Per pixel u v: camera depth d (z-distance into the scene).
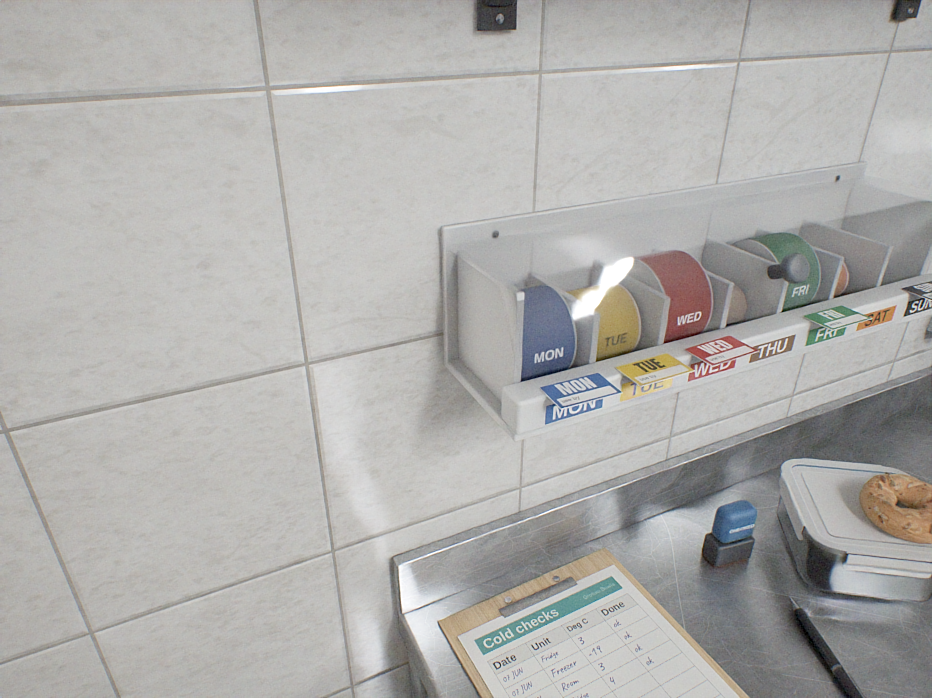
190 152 0.404
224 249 0.438
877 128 0.675
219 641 0.587
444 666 0.606
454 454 0.613
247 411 0.499
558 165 0.525
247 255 0.447
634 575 0.700
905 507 0.690
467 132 0.478
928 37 0.649
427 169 0.477
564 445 0.676
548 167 0.521
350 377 0.526
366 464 0.572
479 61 0.459
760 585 0.687
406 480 0.601
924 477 0.838
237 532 0.544
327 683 0.676
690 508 0.790
